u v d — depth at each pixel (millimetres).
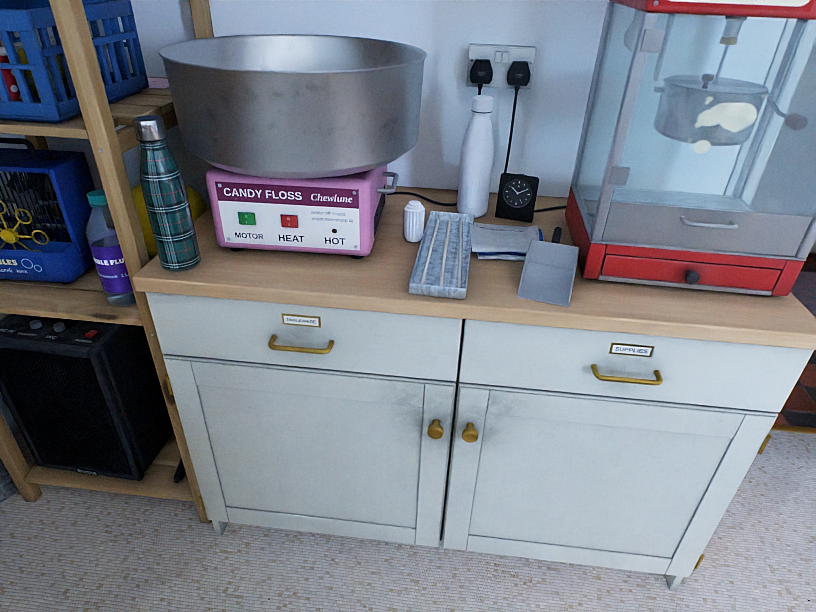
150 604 1252
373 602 1272
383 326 964
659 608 1281
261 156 849
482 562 1366
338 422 1107
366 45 1144
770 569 1374
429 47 1211
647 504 1137
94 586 1283
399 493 1207
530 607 1273
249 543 1390
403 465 1155
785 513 1520
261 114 810
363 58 1161
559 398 1003
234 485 1256
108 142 888
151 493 1396
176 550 1367
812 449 1730
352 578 1320
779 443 1747
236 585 1296
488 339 954
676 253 934
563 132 1277
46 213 1154
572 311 903
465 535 1255
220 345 1030
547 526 1212
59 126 892
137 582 1294
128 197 954
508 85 1201
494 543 1259
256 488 1253
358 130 859
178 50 990
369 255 1053
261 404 1103
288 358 1029
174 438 1556
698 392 966
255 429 1146
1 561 1328
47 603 1246
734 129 817
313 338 996
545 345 947
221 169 960
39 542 1374
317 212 973
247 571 1326
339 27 1209
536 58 1199
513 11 1155
